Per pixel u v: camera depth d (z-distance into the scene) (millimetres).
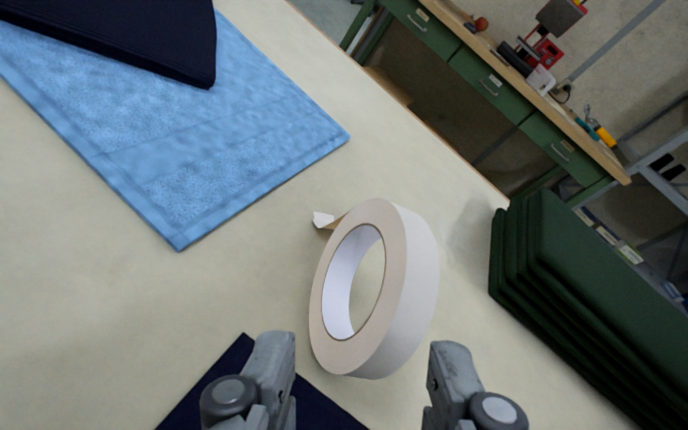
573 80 1976
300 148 307
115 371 145
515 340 316
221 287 193
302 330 204
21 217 160
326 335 185
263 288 207
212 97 282
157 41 267
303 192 279
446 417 101
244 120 287
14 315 138
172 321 169
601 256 373
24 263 150
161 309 169
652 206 2107
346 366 159
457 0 2022
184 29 299
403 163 409
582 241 366
